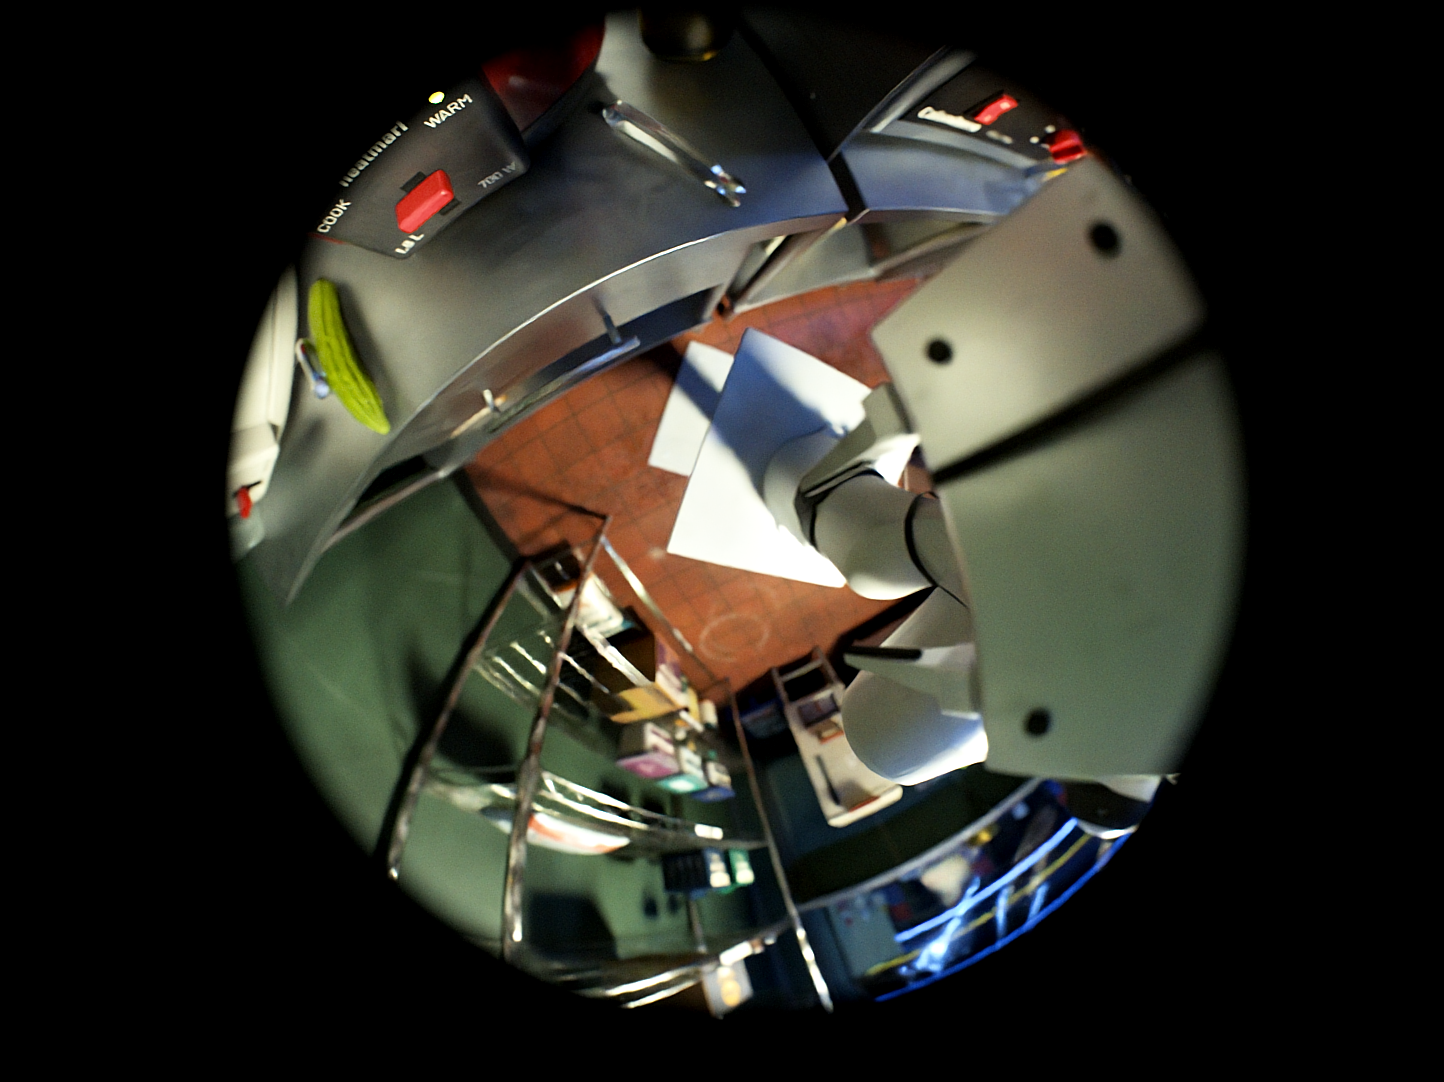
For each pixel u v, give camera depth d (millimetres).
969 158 149
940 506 201
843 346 1037
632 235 158
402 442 184
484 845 281
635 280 196
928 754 122
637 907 436
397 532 520
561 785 625
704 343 941
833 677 1448
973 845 659
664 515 1150
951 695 60
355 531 383
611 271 167
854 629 1687
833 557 285
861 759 151
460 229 115
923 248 522
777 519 463
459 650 586
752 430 409
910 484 1271
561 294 164
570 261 156
